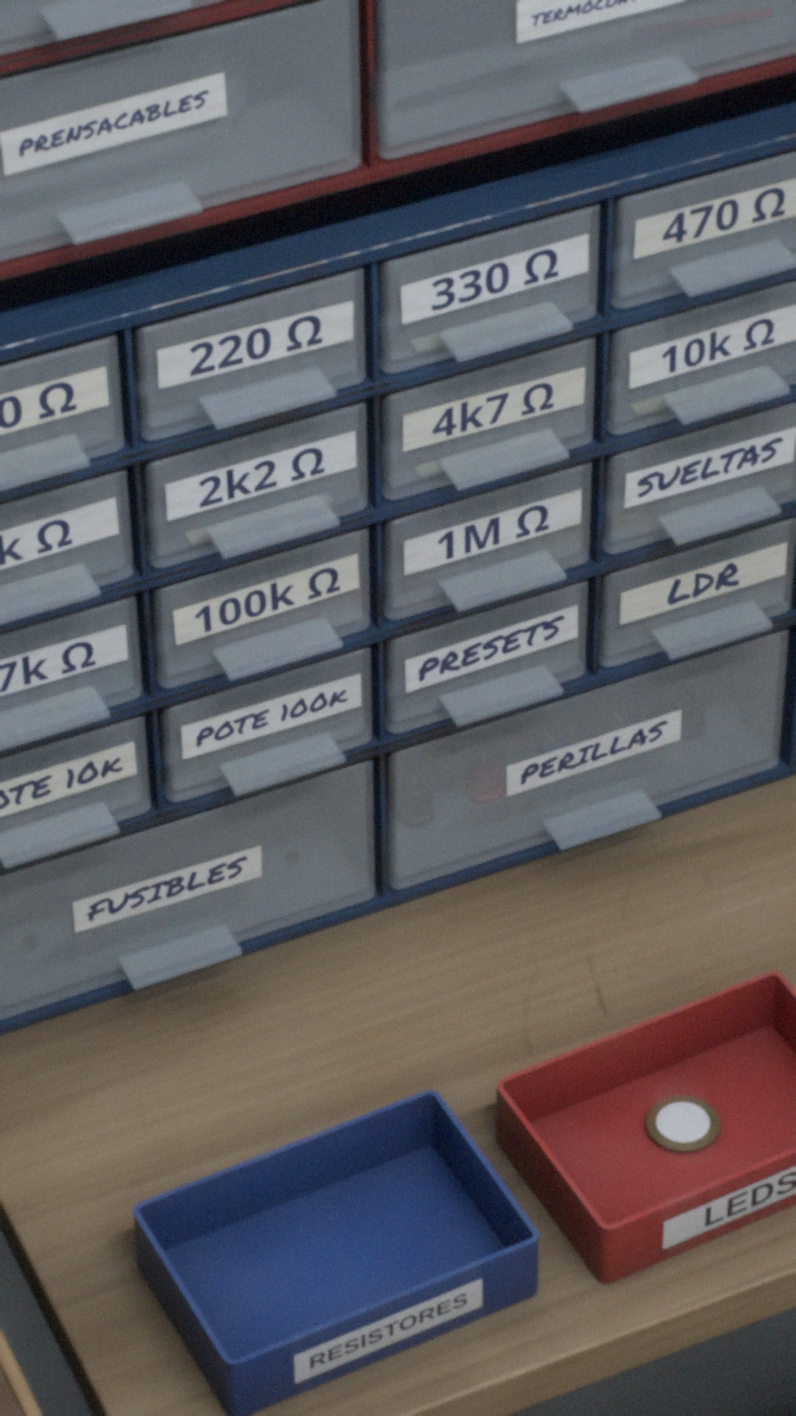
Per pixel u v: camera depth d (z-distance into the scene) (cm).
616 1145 138.8
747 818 151.9
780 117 133.0
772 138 132.0
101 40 117.5
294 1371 129.7
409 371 131.8
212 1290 133.9
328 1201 136.9
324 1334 129.2
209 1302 133.5
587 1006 144.2
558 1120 139.7
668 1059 141.4
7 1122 140.1
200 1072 141.8
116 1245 135.7
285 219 128.6
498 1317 133.1
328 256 126.9
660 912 148.0
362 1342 130.5
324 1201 136.9
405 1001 144.5
